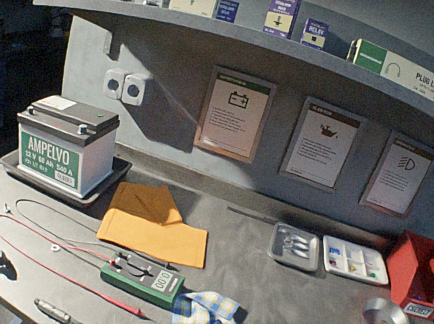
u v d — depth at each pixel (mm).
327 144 841
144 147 1001
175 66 878
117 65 922
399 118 760
